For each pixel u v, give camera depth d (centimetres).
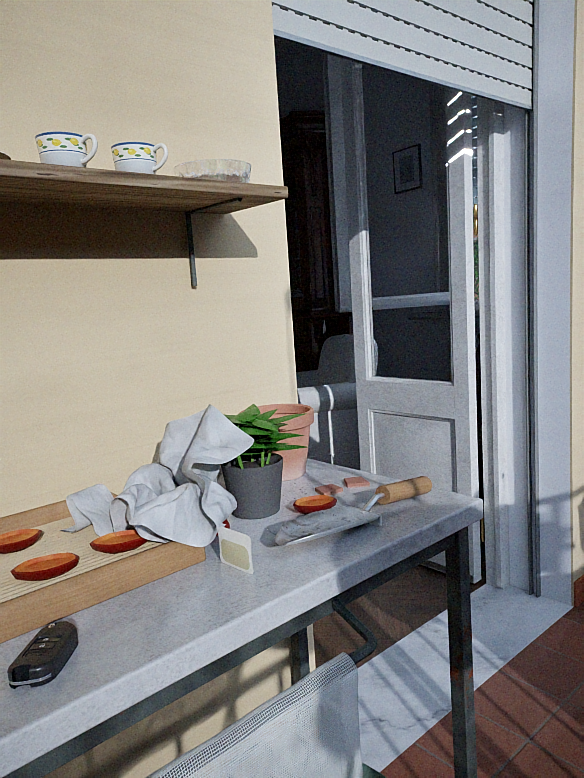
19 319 84.0
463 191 206.3
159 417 99.3
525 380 208.1
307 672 120.4
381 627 204.1
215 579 66.5
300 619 67.1
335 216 365.6
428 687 172.7
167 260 98.4
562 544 209.6
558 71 188.6
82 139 76.2
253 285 110.3
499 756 146.8
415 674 178.7
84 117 88.2
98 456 92.8
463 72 169.1
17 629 57.7
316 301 459.0
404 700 167.9
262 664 117.7
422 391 231.2
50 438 87.9
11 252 82.8
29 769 48.4
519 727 155.7
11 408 84.1
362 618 210.4
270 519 83.2
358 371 254.7
